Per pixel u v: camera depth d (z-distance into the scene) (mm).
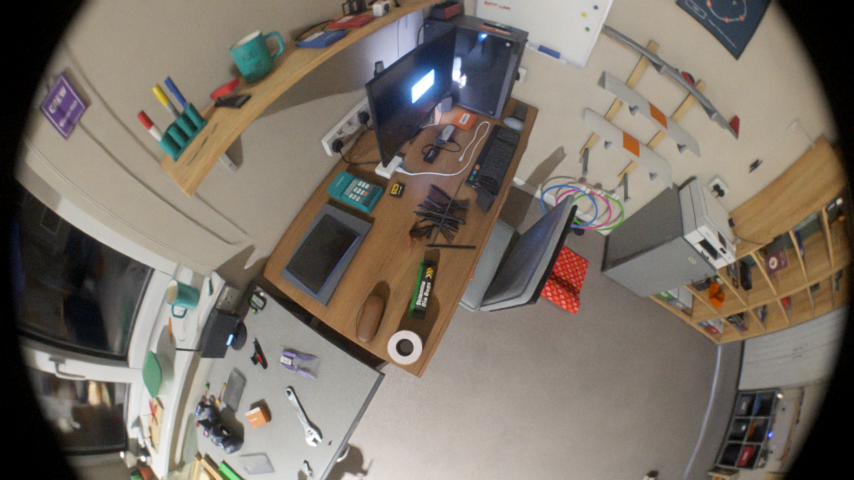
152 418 305
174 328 471
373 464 1078
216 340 536
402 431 1178
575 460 1046
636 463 937
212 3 181
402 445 1141
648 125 810
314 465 514
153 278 429
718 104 422
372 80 486
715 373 1112
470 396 1268
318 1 411
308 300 743
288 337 675
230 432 496
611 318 1428
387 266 794
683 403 1076
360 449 1116
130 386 302
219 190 486
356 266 791
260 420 534
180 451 381
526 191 1782
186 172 265
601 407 1188
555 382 1283
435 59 679
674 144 771
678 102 595
